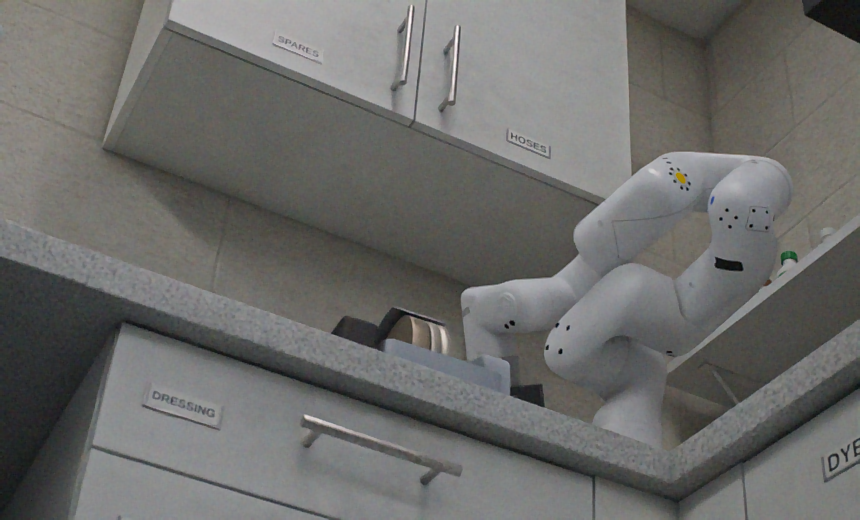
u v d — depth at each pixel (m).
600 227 1.773
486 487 1.361
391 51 2.098
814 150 2.567
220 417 1.256
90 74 2.209
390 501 1.298
